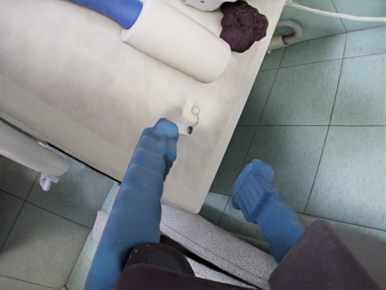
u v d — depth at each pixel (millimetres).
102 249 64
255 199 167
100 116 232
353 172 451
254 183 174
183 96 291
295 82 675
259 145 653
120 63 242
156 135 161
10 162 839
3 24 173
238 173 654
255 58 370
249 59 361
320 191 480
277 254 133
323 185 482
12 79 181
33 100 194
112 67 237
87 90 223
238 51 314
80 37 215
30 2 184
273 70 763
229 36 301
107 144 238
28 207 881
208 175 319
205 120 313
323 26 649
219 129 328
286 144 596
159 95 271
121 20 210
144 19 203
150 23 207
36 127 198
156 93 269
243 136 710
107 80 235
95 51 225
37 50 192
